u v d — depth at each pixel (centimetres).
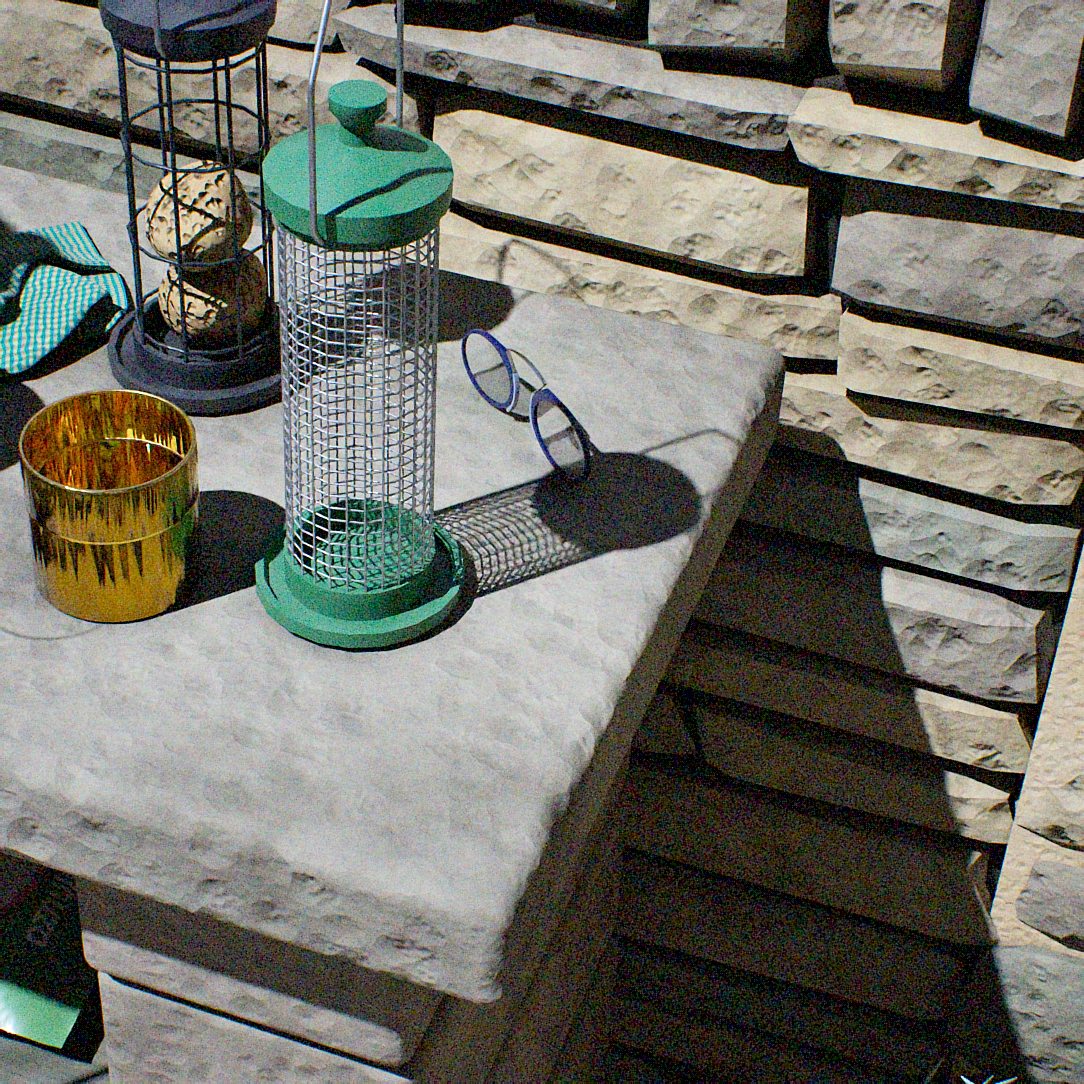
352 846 92.8
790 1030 162.4
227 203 112.3
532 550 108.7
